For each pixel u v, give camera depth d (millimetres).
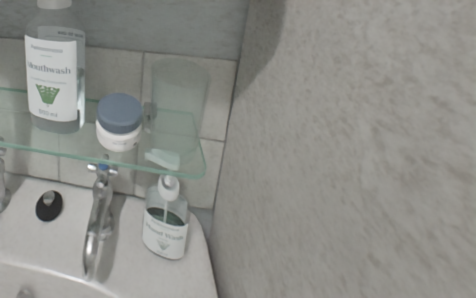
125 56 366
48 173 445
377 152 134
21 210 397
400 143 123
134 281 317
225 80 348
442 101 107
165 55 355
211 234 404
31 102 308
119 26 365
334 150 164
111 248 351
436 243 106
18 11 387
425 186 111
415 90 118
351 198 149
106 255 343
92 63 378
